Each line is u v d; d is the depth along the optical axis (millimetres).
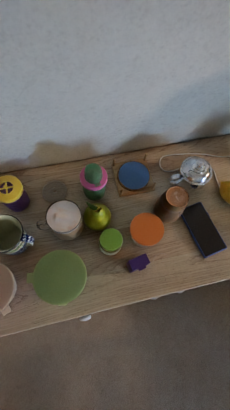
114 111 599
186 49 482
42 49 418
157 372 1289
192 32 453
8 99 497
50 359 1282
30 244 623
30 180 728
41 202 708
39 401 1225
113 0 378
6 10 363
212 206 733
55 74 468
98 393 1247
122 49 451
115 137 699
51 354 1290
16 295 626
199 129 761
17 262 651
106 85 520
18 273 643
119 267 661
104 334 1333
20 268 647
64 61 447
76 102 545
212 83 586
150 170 761
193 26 444
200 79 565
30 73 454
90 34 413
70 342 1312
